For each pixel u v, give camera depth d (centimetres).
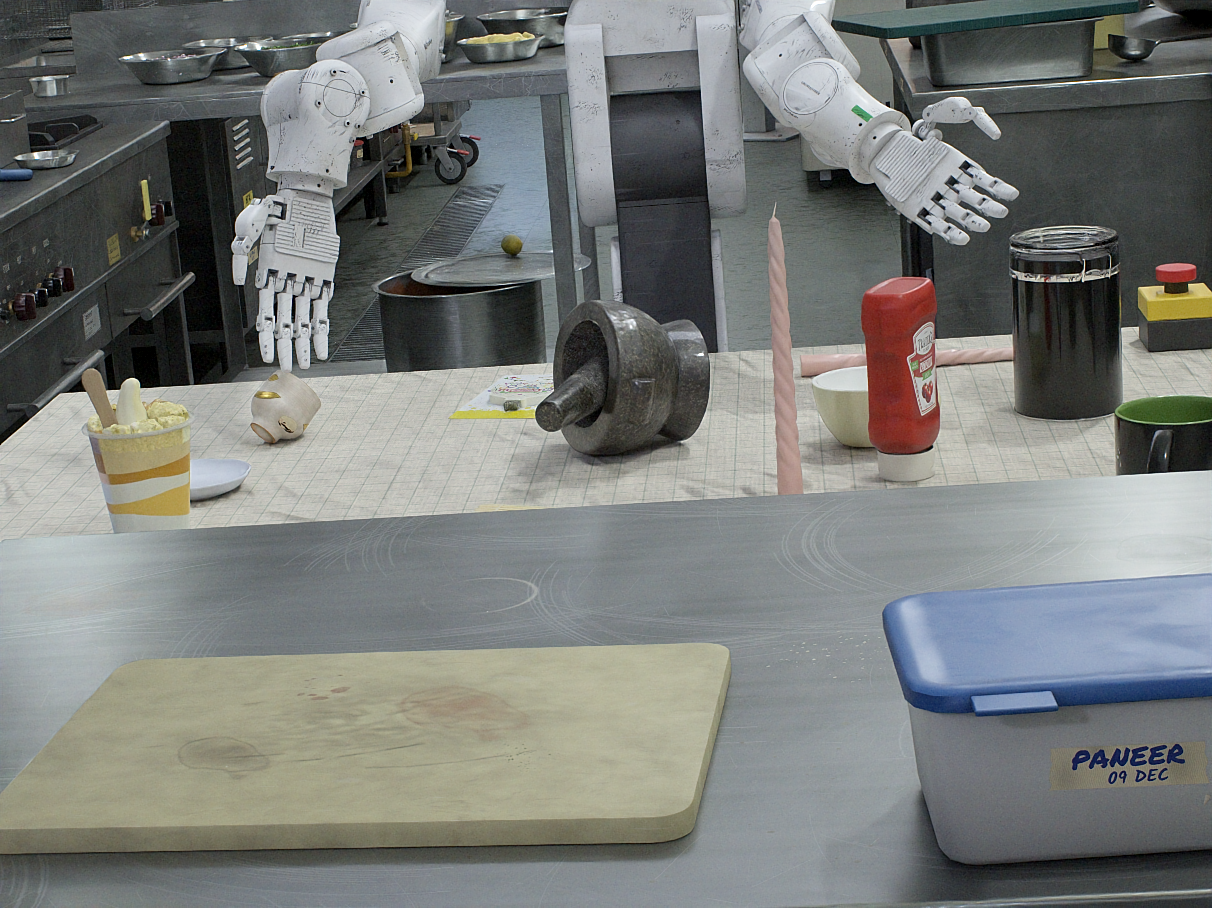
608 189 294.8
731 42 289.1
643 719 132.0
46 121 517.9
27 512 226.8
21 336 422.4
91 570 172.0
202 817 123.7
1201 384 238.8
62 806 126.5
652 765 125.7
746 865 116.5
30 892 119.9
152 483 208.8
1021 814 113.1
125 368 625.8
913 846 117.1
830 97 246.2
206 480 230.1
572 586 160.0
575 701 135.5
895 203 242.2
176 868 121.3
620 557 165.3
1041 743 111.9
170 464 209.2
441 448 237.8
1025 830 113.4
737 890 114.0
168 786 128.0
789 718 134.4
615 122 294.4
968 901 111.1
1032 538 162.3
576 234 837.6
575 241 824.5
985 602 122.8
